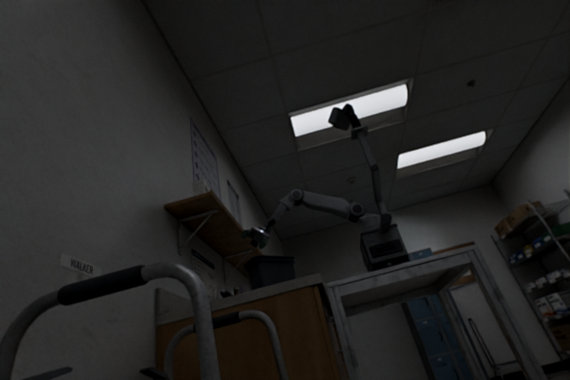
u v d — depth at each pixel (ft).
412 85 9.686
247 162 11.197
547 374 13.044
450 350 12.828
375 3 7.226
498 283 15.028
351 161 12.558
